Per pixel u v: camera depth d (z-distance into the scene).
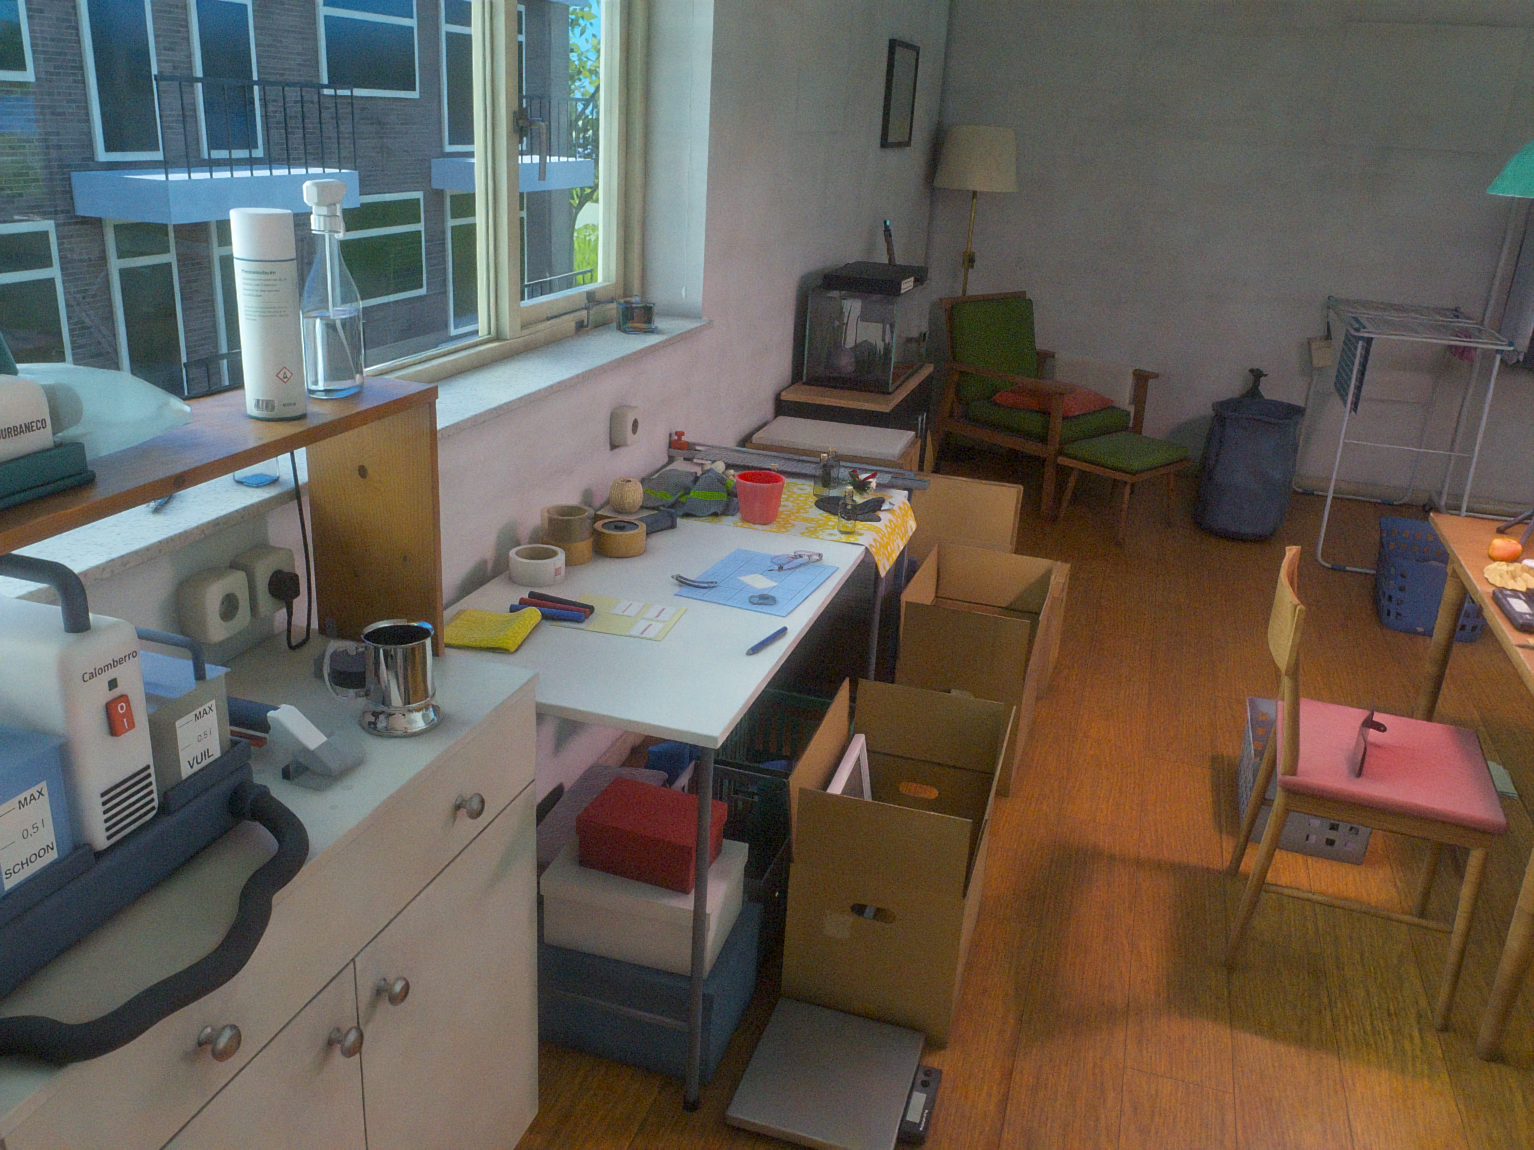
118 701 1.158
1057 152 6.064
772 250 3.906
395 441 1.719
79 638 1.129
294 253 1.431
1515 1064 2.396
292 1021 1.342
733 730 3.165
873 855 2.262
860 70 4.591
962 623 3.123
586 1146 2.086
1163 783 3.351
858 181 4.819
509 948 1.846
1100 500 5.851
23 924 1.096
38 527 1.102
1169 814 3.201
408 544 1.765
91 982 1.129
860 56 4.560
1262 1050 2.394
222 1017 1.226
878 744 2.726
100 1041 1.033
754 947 2.410
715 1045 2.237
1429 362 5.868
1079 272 6.206
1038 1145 2.142
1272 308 5.996
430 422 1.694
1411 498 6.061
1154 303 6.147
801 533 2.749
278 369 1.445
